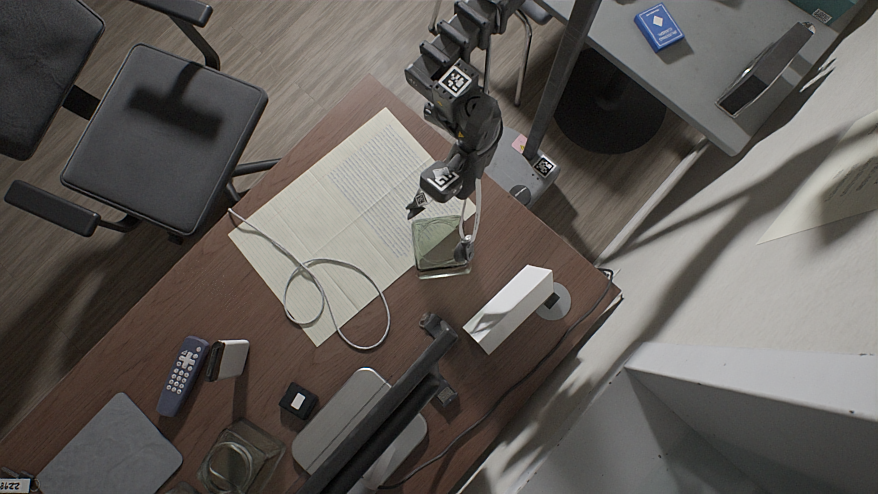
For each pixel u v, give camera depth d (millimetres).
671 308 677
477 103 609
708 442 618
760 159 881
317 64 1861
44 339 1702
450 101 591
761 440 432
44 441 929
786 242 521
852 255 394
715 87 1026
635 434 626
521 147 1619
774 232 566
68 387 946
